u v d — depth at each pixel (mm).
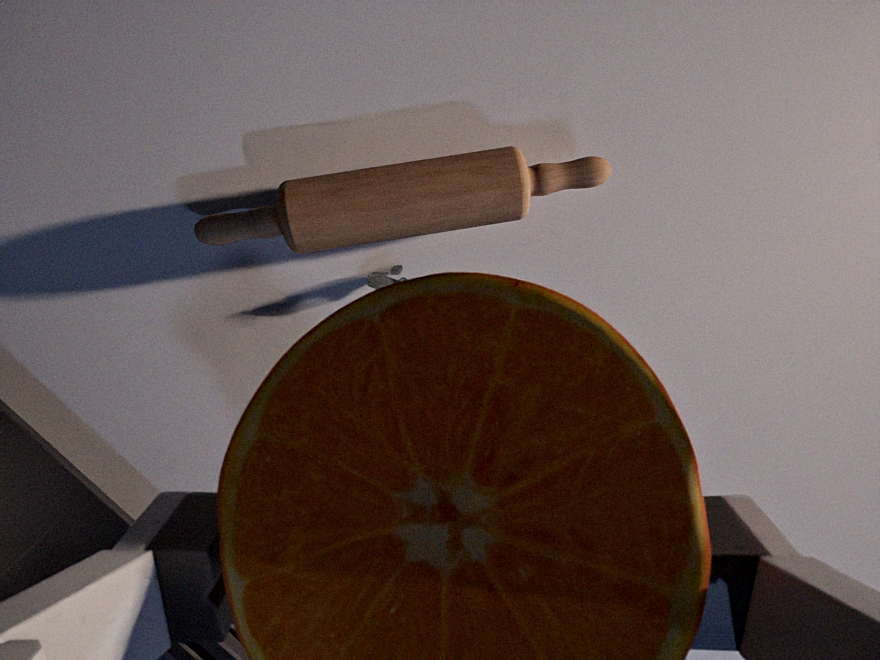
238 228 314
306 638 80
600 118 342
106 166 331
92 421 359
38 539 333
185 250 343
